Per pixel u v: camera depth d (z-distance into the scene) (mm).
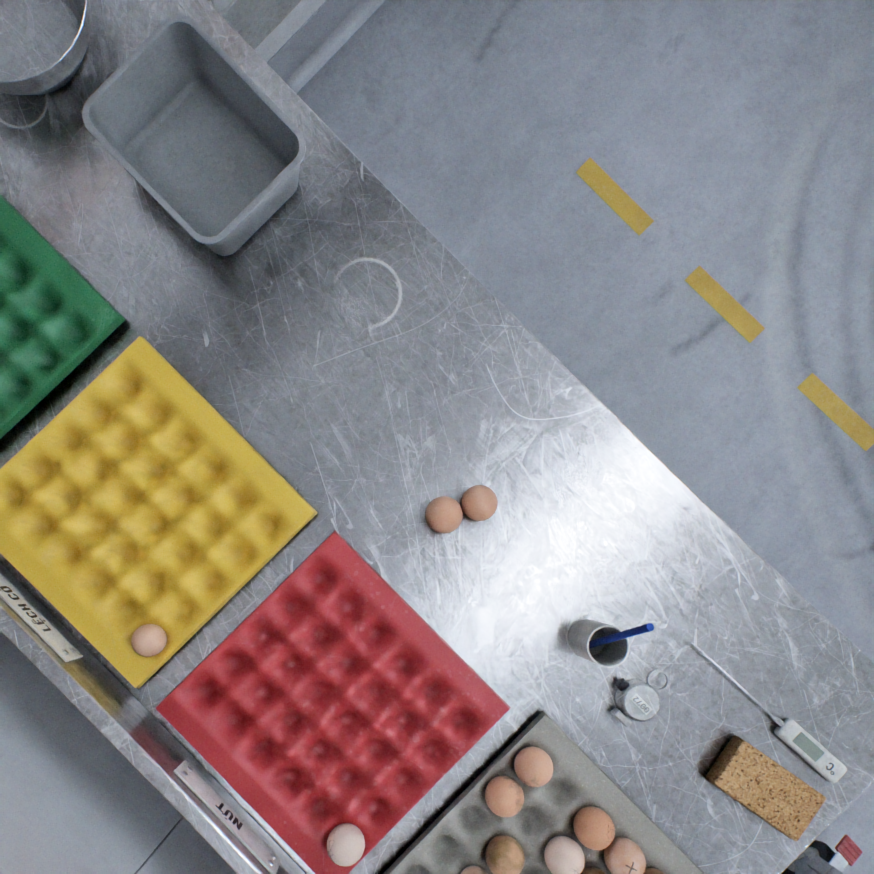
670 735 883
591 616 888
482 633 888
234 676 871
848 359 1782
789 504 1770
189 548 887
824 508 1770
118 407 871
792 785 851
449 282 903
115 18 916
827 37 1808
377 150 1806
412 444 897
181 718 860
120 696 856
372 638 883
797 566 1765
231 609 891
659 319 1788
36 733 863
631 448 895
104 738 975
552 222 1798
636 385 1783
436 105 1809
